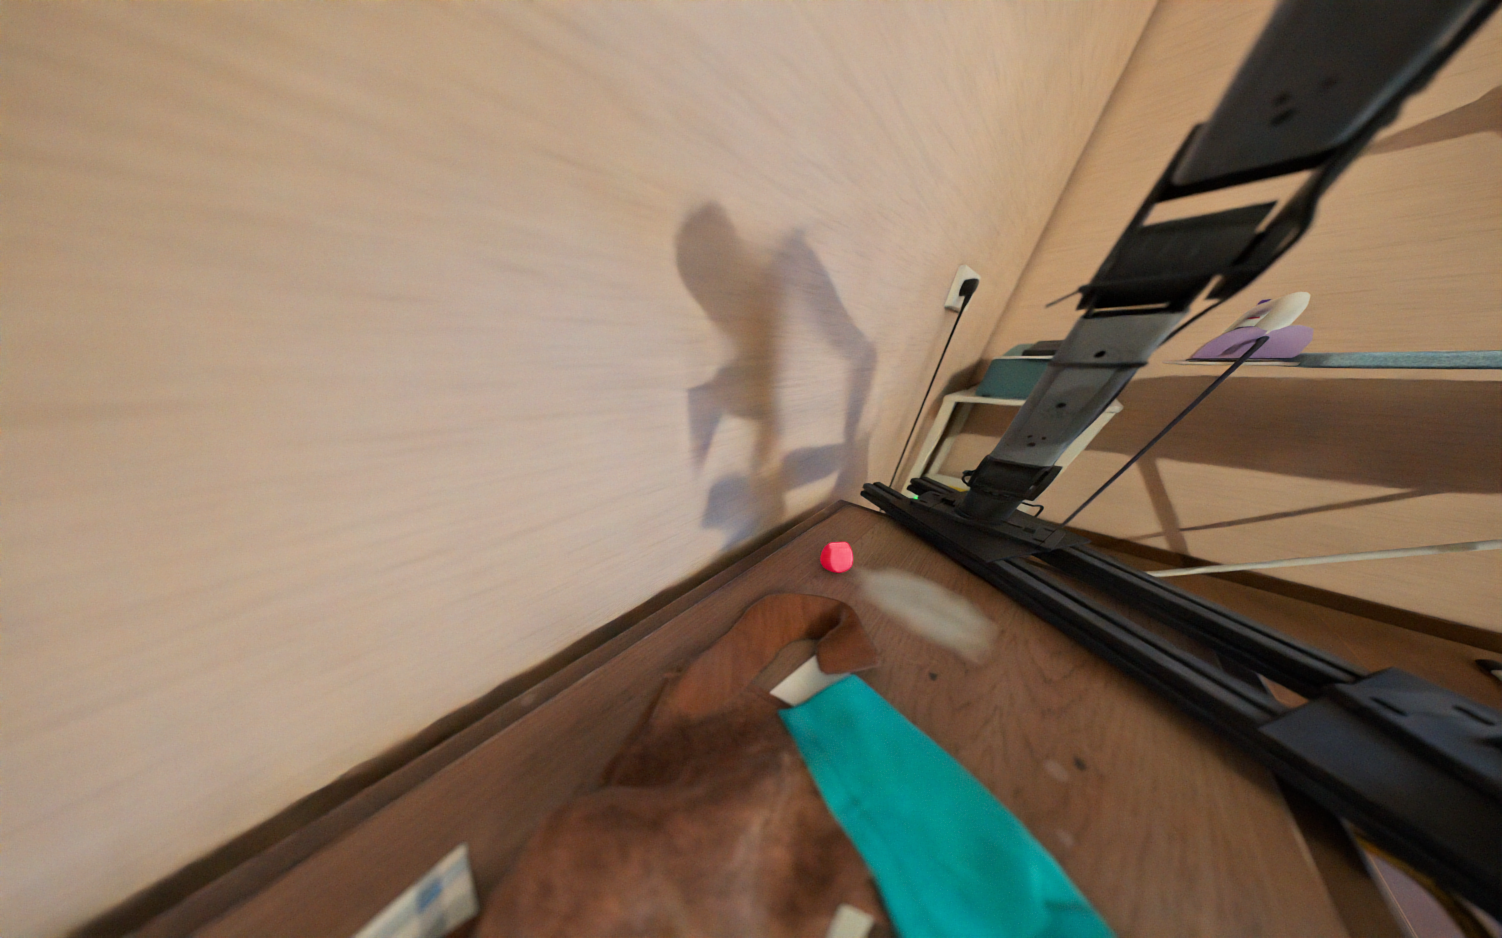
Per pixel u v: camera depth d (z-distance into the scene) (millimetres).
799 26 206
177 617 146
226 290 117
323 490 159
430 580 215
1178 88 659
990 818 177
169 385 118
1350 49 126
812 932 135
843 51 235
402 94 122
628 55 159
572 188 169
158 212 103
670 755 209
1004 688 259
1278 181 638
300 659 186
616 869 133
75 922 174
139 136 96
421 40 119
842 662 259
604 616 364
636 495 307
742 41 189
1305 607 865
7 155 87
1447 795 167
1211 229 186
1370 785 172
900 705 247
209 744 176
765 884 149
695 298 249
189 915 162
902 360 617
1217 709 222
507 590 260
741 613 338
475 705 296
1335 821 190
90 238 98
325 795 237
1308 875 165
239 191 110
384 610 204
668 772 200
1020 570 361
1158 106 682
